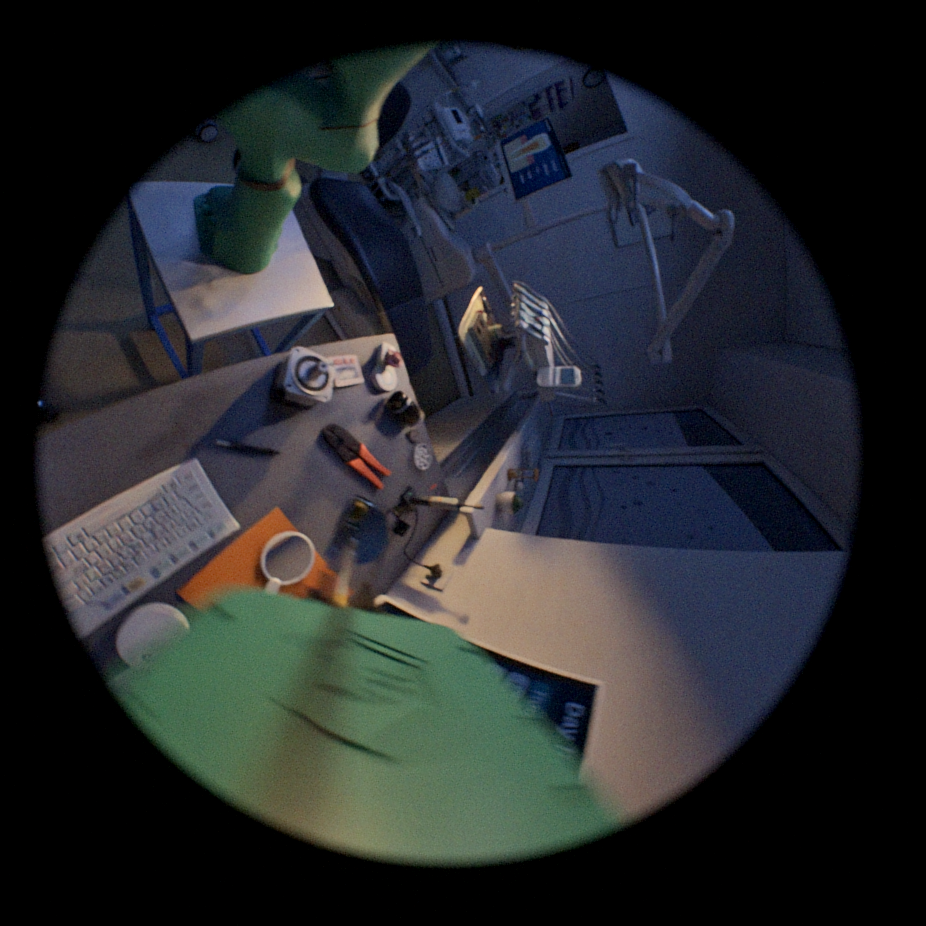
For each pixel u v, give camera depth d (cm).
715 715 16.9
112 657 14.3
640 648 31.6
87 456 16.2
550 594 49.6
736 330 105.9
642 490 95.2
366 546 24.4
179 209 23.1
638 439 134.4
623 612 39.1
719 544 56.7
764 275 79.0
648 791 13.2
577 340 174.3
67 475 13.9
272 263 41.6
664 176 82.9
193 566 27.4
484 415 146.6
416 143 83.0
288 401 40.5
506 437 147.9
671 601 36.2
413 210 102.9
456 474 111.4
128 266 42.0
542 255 153.2
